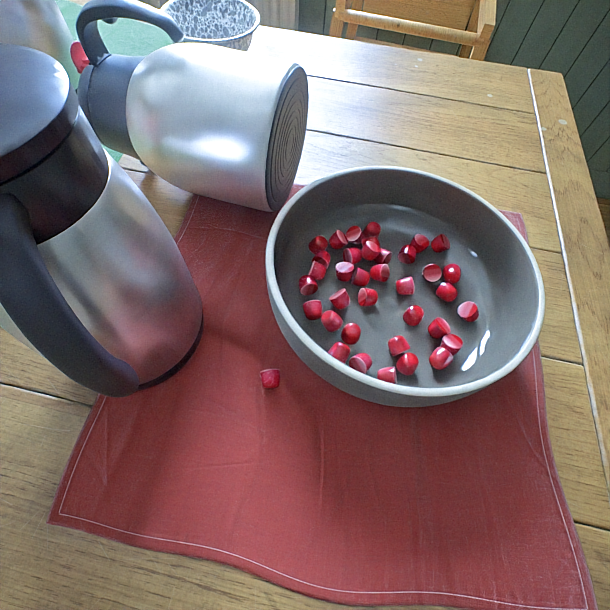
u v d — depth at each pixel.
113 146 0.383
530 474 0.293
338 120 0.520
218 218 0.415
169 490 0.276
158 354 0.272
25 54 0.166
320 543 0.263
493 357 0.314
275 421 0.306
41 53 0.169
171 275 0.249
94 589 0.244
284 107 0.315
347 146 0.491
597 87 1.247
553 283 0.392
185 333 0.291
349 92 0.558
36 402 0.304
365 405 0.316
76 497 0.270
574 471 0.296
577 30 1.131
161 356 0.277
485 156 0.495
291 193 0.440
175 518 0.266
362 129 0.512
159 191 0.433
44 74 0.158
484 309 0.355
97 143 0.184
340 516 0.273
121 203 0.197
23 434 0.291
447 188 0.364
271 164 0.326
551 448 0.304
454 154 0.494
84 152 0.168
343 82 0.571
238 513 0.270
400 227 0.405
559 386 0.333
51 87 0.154
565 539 0.271
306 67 0.588
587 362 0.347
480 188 0.462
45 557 0.252
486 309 0.354
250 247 0.396
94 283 0.195
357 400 0.318
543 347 0.353
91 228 0.181
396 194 0.390
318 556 0.259
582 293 0.387
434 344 0.337
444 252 0.392
